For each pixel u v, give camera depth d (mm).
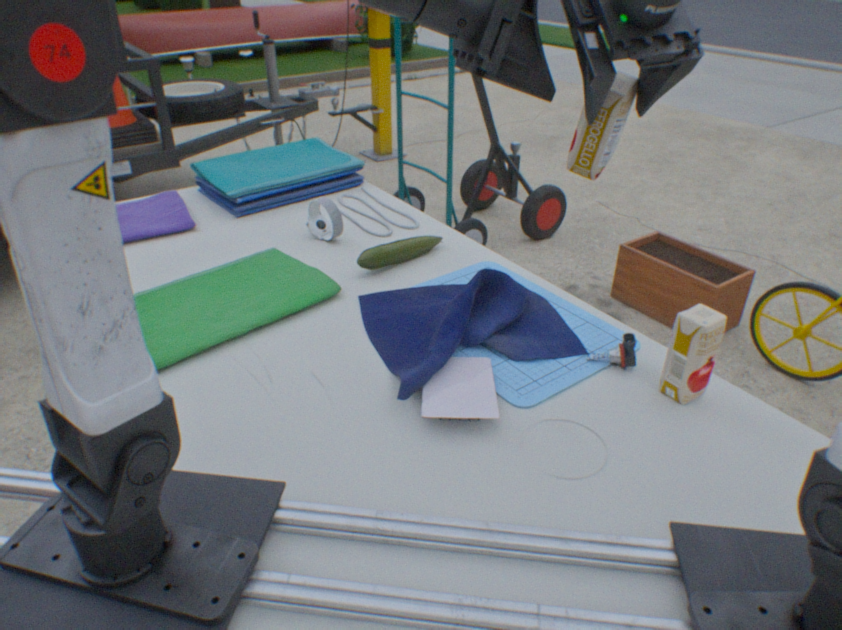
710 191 3347
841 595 381
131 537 452
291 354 786
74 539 445
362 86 5610
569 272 2558
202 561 485
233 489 561
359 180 1300
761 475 608
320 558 530
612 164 3736
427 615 465
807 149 3994
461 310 766
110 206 369
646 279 2220
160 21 6190
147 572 470
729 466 619
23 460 1655
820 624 412
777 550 503
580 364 760
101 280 379
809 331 1862
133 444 423
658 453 635
